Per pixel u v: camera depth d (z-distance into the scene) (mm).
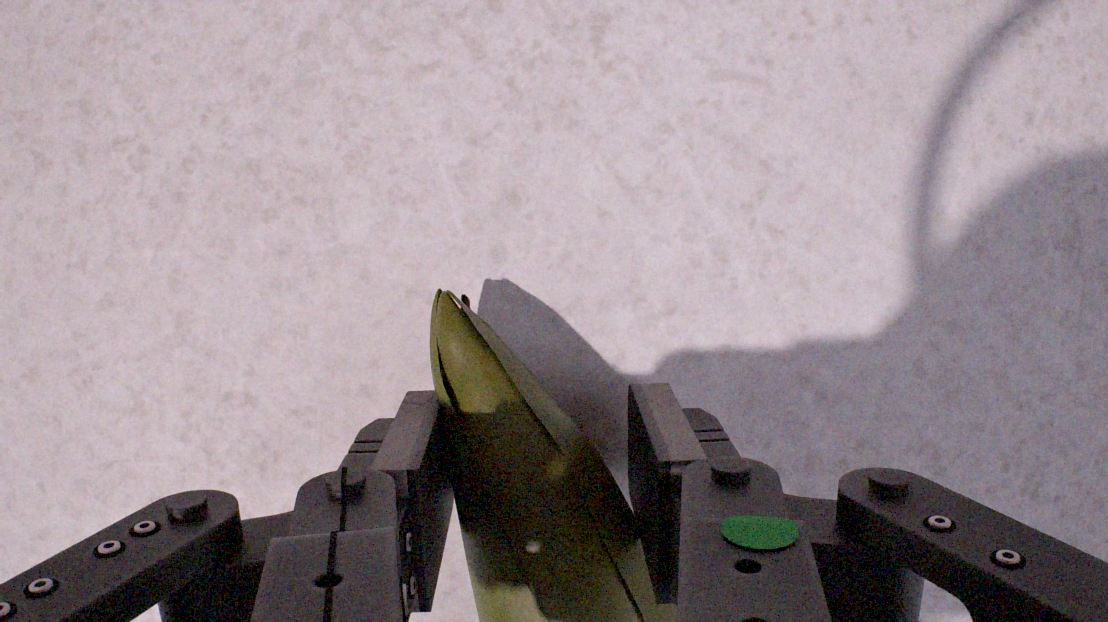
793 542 71
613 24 143
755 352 147
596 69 144
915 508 86
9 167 145
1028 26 143
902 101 144
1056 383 147
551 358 147
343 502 92
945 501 87
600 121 144
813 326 146
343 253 146
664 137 144
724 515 87
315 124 145
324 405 148
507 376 127
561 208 145
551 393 147
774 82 144
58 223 146
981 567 73
